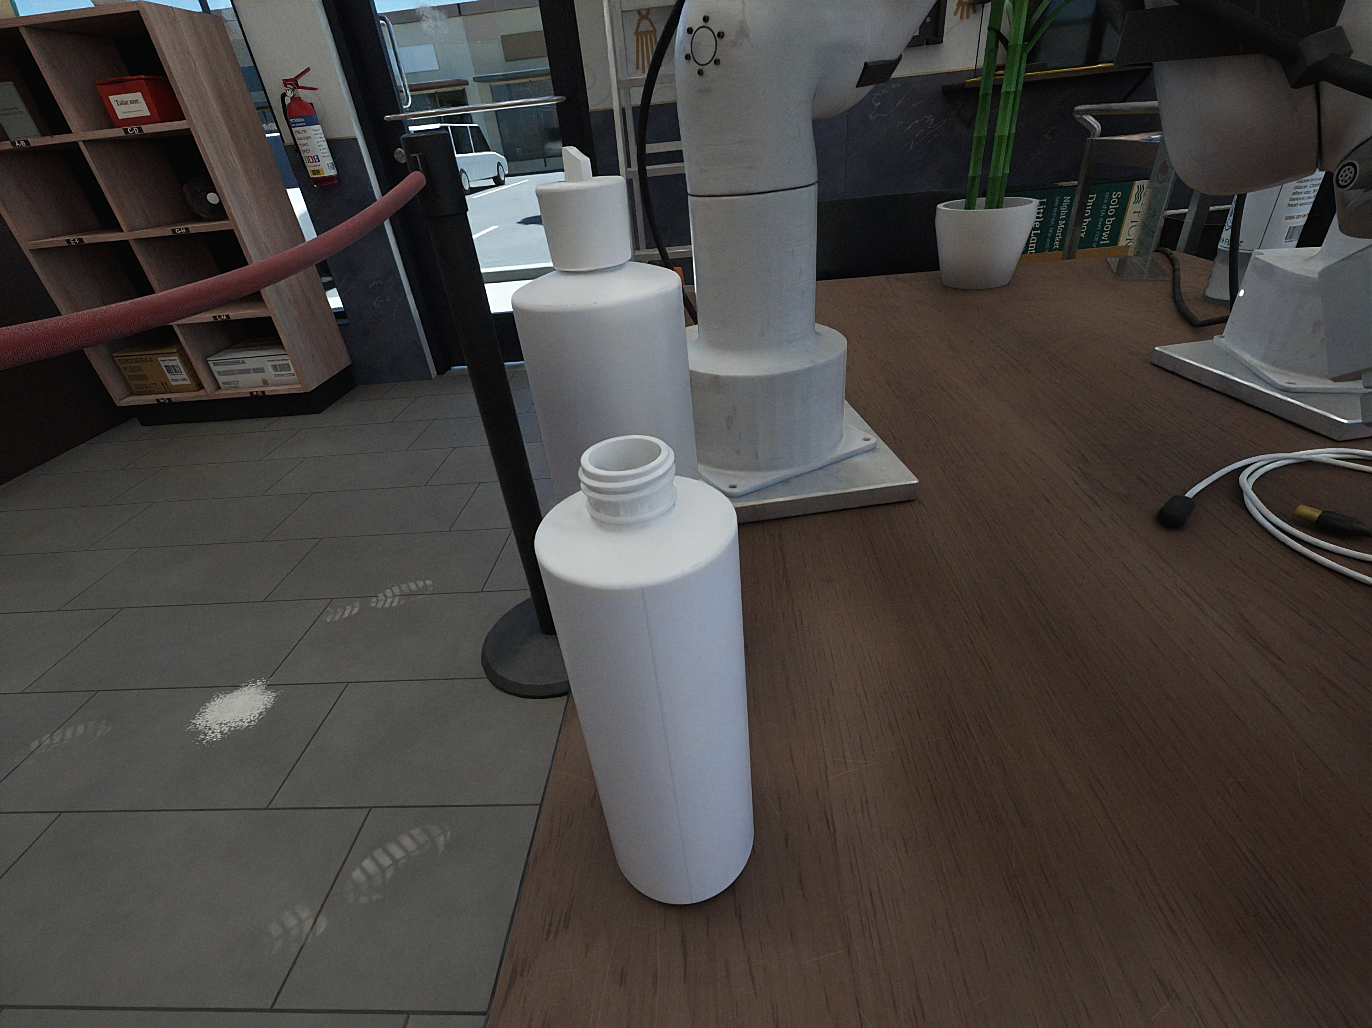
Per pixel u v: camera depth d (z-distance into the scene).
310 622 1.600
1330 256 0.464
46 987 0.923
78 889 1.047
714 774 0.182
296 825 1.111
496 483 2.159
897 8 0.377
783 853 0.227
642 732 0.166
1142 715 0.263
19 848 1.123
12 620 1.728
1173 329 0.651
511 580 1.674
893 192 2.665
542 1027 0.190
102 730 1.348
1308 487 0.391
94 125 2.382
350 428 2.727
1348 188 0.209
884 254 1.152
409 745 1.239
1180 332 0.642
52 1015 0.891
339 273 2.943
